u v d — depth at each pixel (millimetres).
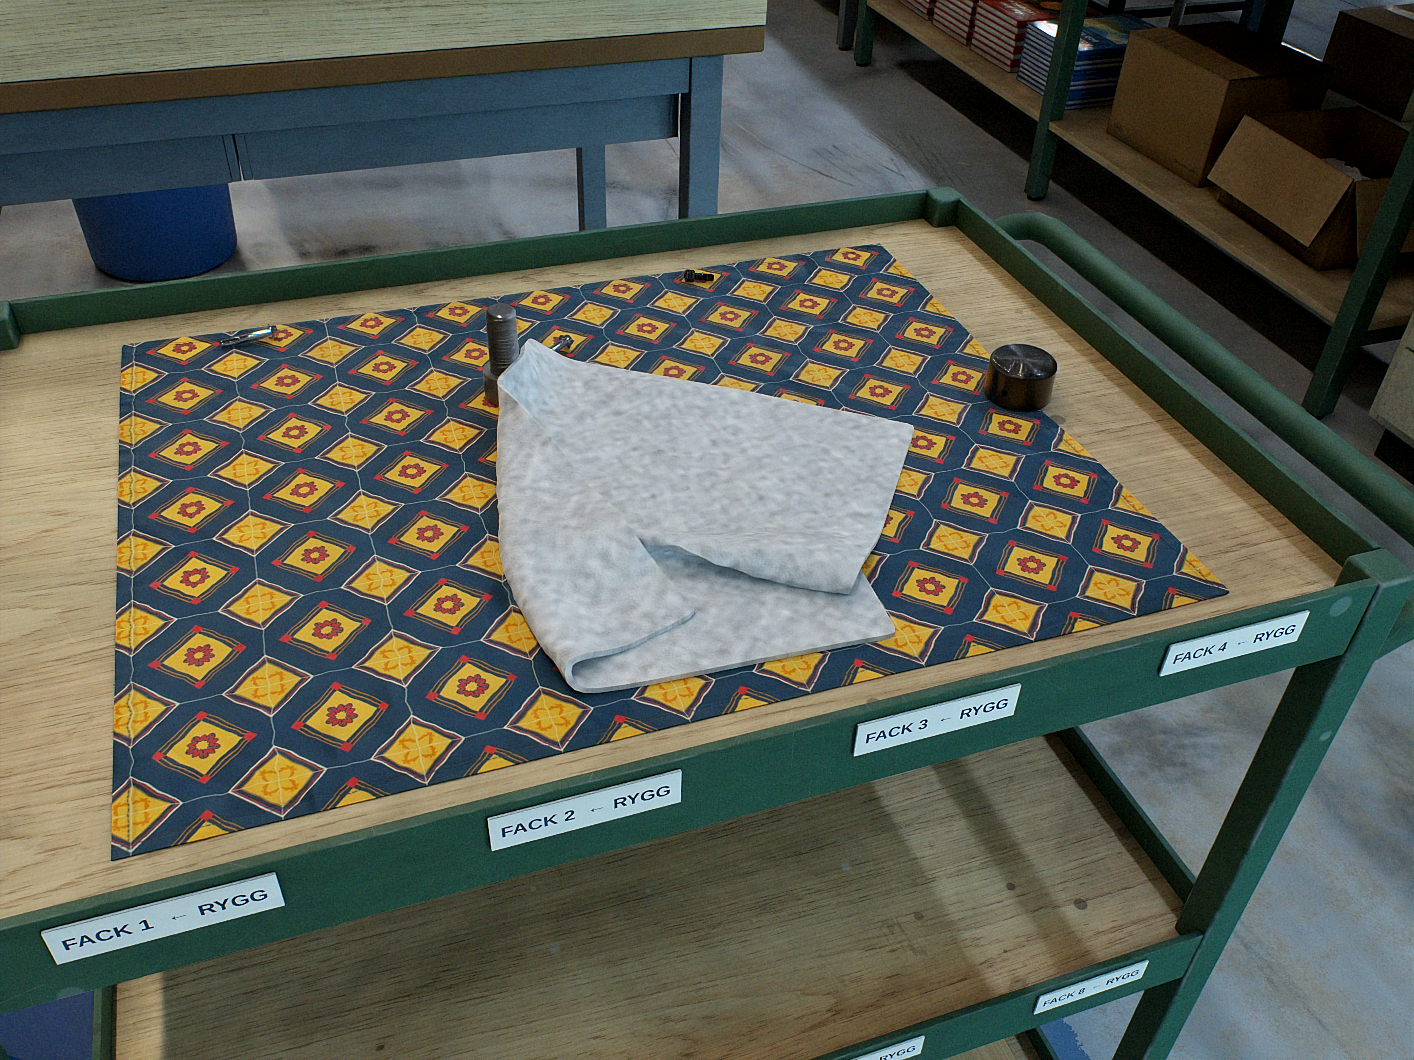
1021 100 3281
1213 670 678
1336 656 722
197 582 685
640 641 653
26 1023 1337
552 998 867
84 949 507
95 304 889
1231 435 799
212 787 575
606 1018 857
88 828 556
